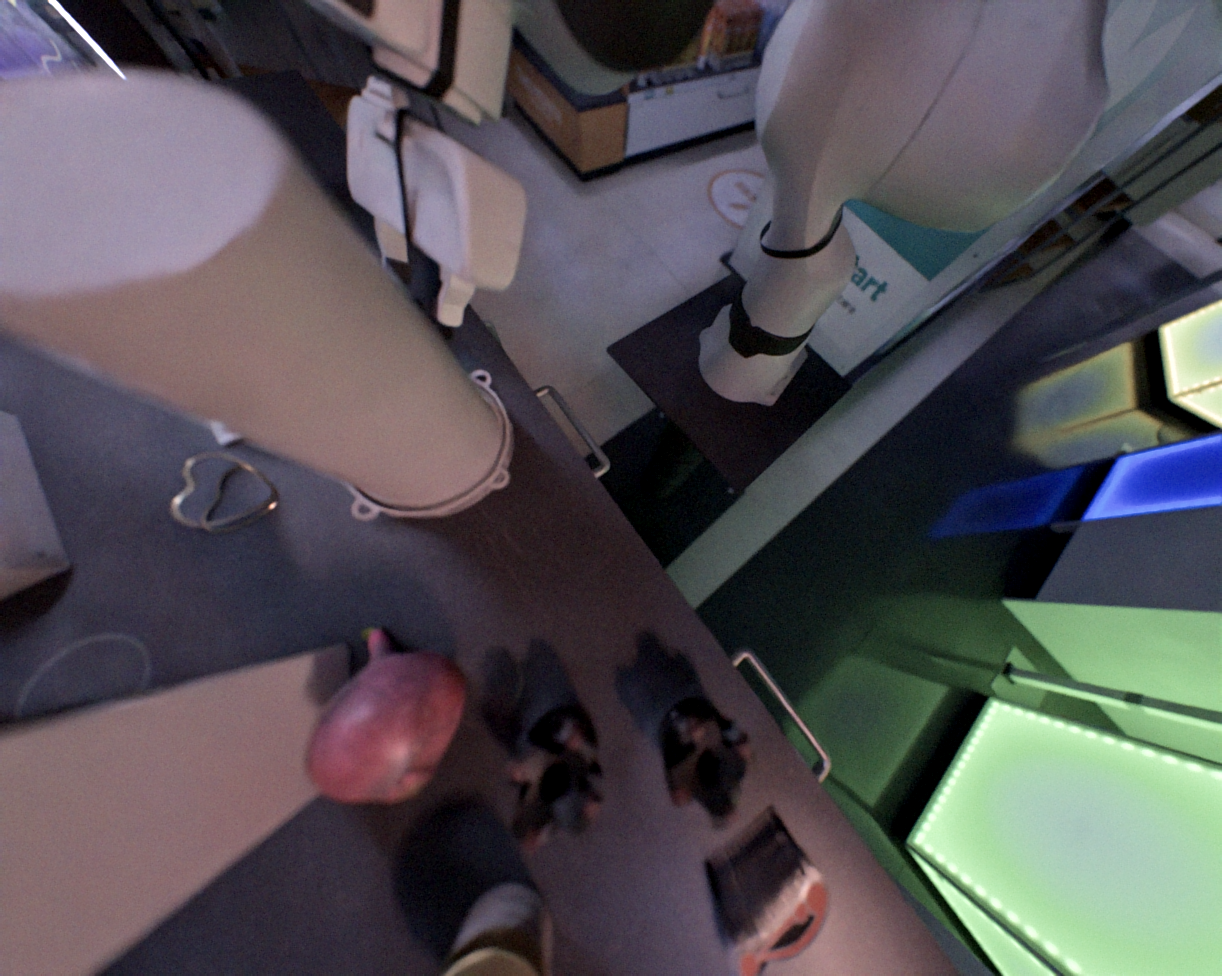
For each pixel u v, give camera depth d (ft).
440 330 0.995
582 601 0.856
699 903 0.697
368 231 1.139
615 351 1.787
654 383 1.758
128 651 0.688
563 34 0.641
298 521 0.815
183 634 0.711
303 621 0.751
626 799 0.735
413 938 0.618
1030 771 3.014
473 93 0.678
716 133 6.854
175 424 0.844
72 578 0.713
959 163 0.781
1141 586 3.467
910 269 2.789
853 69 0.724
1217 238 9.225
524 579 0.851
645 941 0.665
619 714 0.786
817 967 0.692
